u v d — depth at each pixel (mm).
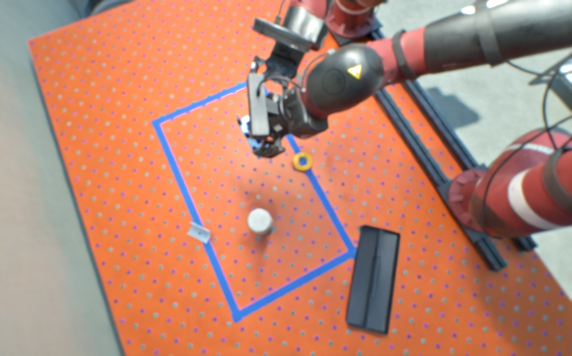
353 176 968
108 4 1691
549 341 834
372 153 992
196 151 985
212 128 1010
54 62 1077
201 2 1168
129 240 897
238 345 819
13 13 1262
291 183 958
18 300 662
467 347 827
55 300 758
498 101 2036
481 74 2098
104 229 906
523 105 2030
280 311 846
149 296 852
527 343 832
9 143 870
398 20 2227
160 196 938
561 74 356
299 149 992
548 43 354
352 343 825
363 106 1044
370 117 1032
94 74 1065
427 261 893
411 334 834
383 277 875
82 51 1093
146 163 970
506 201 482
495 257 867
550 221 423
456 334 836
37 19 1463
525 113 2012
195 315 840
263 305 850
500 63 404
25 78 1113
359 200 945
